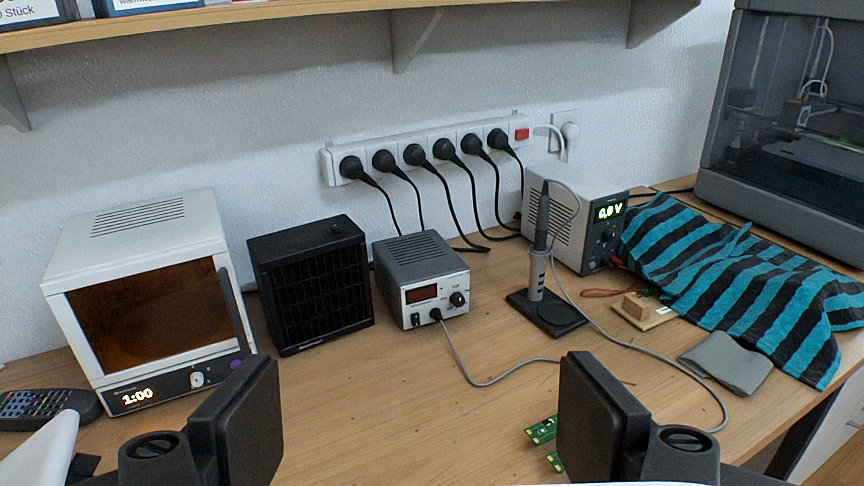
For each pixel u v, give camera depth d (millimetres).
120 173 680
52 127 613
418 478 533
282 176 797
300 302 684
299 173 808
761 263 809
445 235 1012
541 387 646
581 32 943
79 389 627
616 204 817
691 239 950
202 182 741
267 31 689
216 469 91
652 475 75
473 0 603
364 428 596
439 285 735
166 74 653
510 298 805
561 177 884
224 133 725
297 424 604
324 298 711
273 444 122
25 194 631
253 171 771
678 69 1118
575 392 116
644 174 1226
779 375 638
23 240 653
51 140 619
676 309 757
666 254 915
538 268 762
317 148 804
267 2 499
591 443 105
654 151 1206
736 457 531
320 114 781
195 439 90
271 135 759
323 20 718
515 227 1051
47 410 593
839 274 833
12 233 643
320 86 761
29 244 660
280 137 767
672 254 917
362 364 697
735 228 1015
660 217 951
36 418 580
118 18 443
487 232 1035
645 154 1194
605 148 1118
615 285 847
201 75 675
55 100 602
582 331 743
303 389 657
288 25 699
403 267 752
